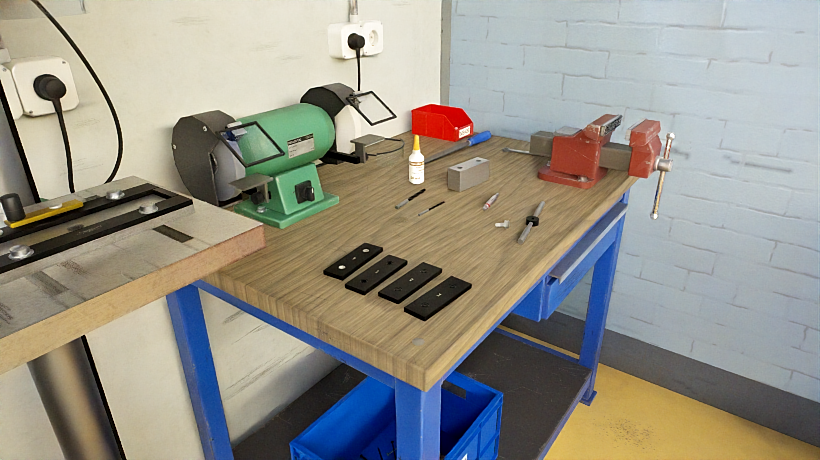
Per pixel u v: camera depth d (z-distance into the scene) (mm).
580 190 1248
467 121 1671
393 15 1540
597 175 1278
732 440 1598
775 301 1501
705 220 1533
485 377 1646
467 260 951
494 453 1365
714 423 1658
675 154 1518
